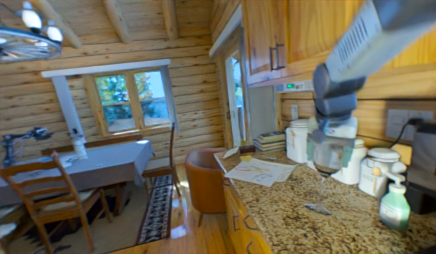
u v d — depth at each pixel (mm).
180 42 3422
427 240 489
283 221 628
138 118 3547
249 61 1222
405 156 711
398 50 236
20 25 2739
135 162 2035
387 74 718
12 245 2043
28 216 2337
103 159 2263
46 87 3155
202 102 3754
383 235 522
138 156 2178
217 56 3306
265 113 1546
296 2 699
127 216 2287
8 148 2139
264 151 1293
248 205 740
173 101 3512
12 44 1872
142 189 2950
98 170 1929
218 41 2478
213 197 1720
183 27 3386
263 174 981
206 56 3574
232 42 2426
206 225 1950
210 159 2292
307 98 1215
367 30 222
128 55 3299
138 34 3260
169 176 3307
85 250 1823
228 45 2570
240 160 1224
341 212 632
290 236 562
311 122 430
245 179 955
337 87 343
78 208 1713
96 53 3205
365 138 870
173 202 2469
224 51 2896
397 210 516
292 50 770
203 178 1679
